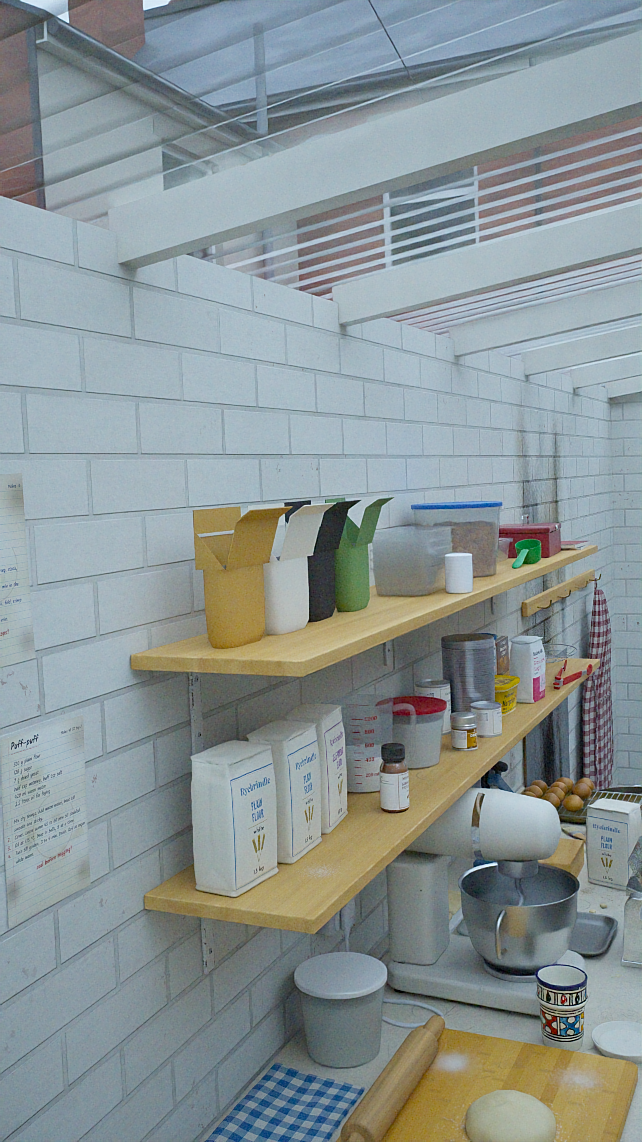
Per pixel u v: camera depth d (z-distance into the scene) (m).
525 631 3.306
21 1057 1.226
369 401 2.173
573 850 2.517
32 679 1.245
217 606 1.420
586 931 2.213
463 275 1.930
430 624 2.506
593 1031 1.780
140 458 1.443
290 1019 1.843
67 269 1.304
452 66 10.714
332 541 1.697
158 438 1.482
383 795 1.747
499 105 1.181
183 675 1.538
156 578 1.477
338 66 11.547
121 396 1.404
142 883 1.444
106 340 1.375
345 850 1.581
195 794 1.430
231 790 1.404
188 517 1.552
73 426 1.314
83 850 1.327
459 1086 1.641
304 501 1.721
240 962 1.686
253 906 1.387
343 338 2.056
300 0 13.564
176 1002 1.519
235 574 1.432
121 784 1.402
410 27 11.704
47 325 1.271
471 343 2.653
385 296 1.993
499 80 1.179
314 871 1.502
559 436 3.741
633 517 4.648
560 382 3.758
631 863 2.049
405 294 1.977
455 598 1.897
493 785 2.494
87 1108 1.335
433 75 10.829
